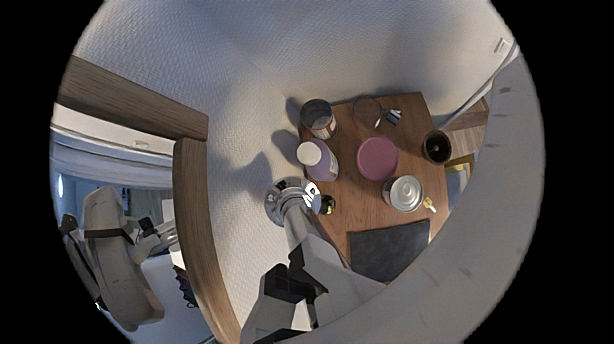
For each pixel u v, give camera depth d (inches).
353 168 16.11
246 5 6.01
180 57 4.78
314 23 8.06
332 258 2.25
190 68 5.40
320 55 11.28
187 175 4.17
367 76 14.15
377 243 13.54
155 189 3.32
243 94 9.49
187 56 5.15
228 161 7.42
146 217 2.81
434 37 7.28
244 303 5.42
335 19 7.69
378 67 12.63
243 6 6.03
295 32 8.77
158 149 3.62
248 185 8.59
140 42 2.68
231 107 8.20
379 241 13.51
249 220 7.96
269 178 10.96
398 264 12.15
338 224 15.70
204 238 4.16
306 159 9.31
